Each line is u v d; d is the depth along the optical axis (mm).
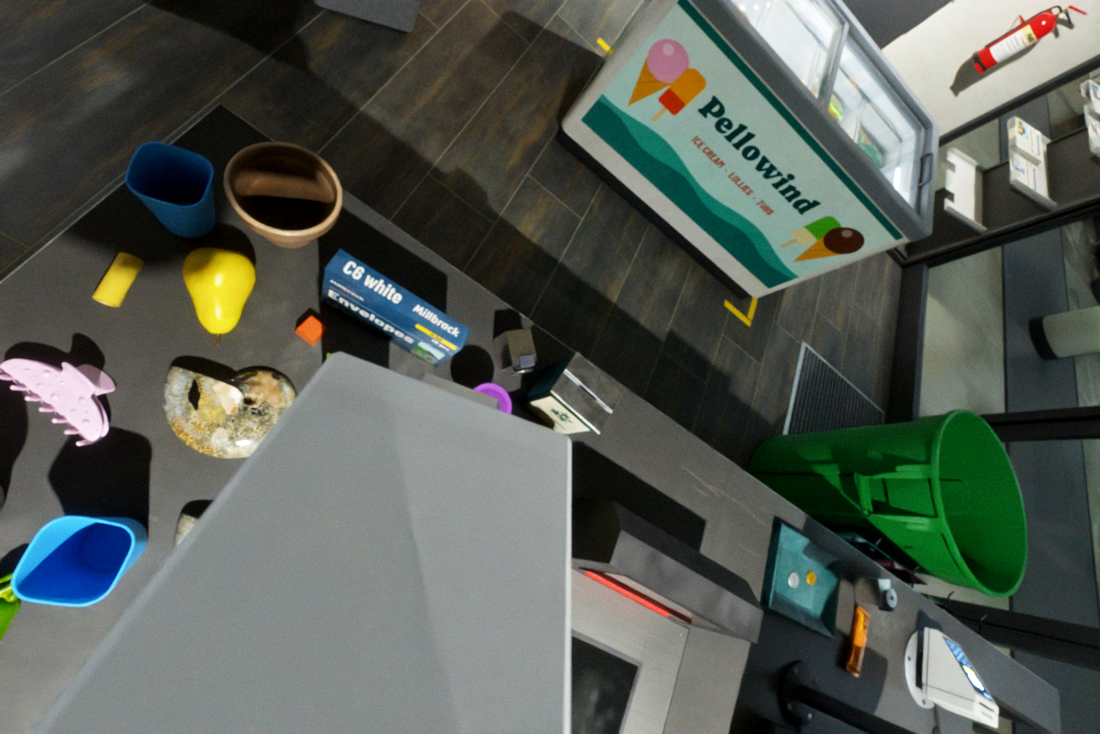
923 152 1944
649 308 2124
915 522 1514
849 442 1853
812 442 2004
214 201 568
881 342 3038
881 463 1668
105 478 467
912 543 1565
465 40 1961
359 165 1620
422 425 83
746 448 2224
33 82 1241
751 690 790
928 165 1879
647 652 713
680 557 620
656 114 1754
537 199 1957
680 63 1569
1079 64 3174
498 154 1912
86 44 1317
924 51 3454
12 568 425
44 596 368
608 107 1811
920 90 3660
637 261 2154
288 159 544
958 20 3241
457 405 90
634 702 684
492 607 63
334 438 73
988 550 1752
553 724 55
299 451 68
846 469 1767
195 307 511
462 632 59
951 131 3786
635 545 580
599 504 643
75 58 1297
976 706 899
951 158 3190
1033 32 3021
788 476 1986
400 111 1742
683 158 1862
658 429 819
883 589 939
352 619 55
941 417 1663
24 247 1161
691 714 725
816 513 1844
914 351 2967
